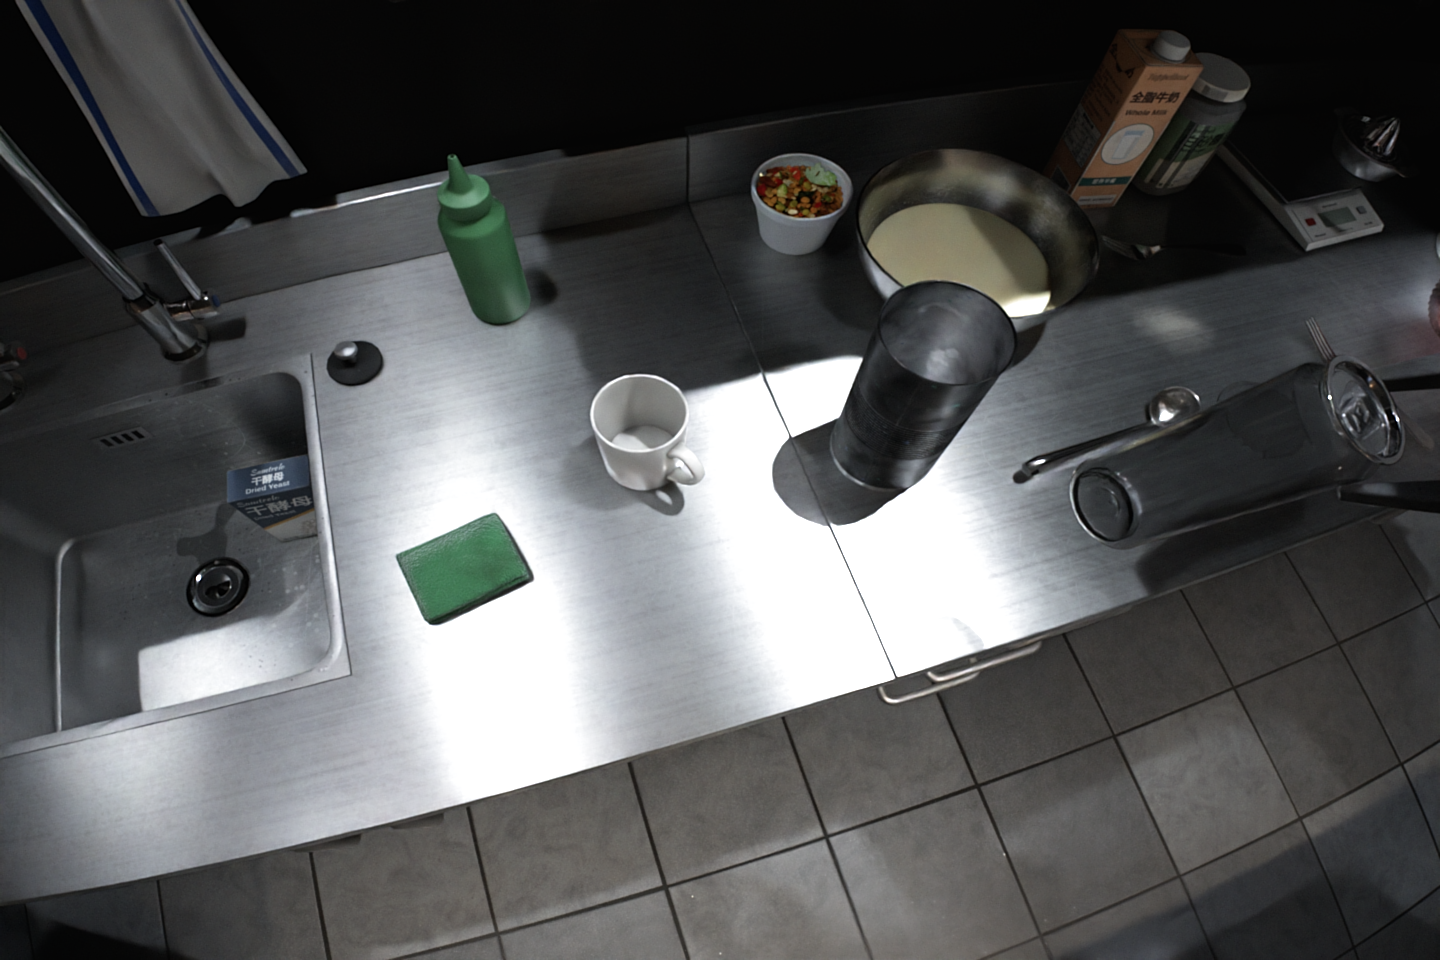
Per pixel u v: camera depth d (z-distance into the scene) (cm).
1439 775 142.8
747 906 133.1
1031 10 76.7
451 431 73.4
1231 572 163.5
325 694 62.0
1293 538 70.3
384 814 58.0
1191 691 151.6
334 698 61.9
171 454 83.1
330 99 64.9
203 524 93.7
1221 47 88.2
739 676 63.6
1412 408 77.7
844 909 133.1
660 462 65.3
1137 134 77.7
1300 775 143.7
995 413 75.7
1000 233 81.5
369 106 66.8
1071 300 69.7
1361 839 137.5
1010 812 141.0
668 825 139.1
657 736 61.3
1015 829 139.6
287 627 88.2
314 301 80.1
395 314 79.4
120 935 125.6
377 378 75.9
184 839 56.4
